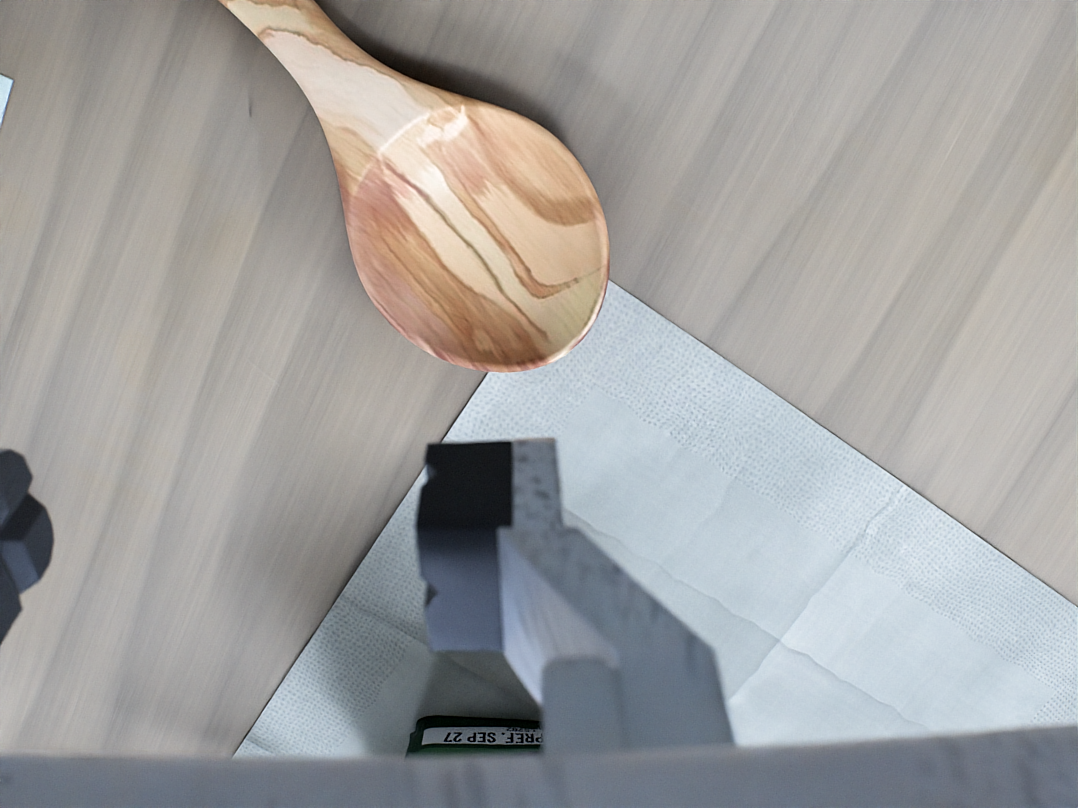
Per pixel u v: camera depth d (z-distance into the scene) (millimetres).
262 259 246
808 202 248
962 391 264
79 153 237
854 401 264
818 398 263
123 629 273
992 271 255
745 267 252
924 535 275
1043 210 251
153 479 261
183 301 248
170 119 236
